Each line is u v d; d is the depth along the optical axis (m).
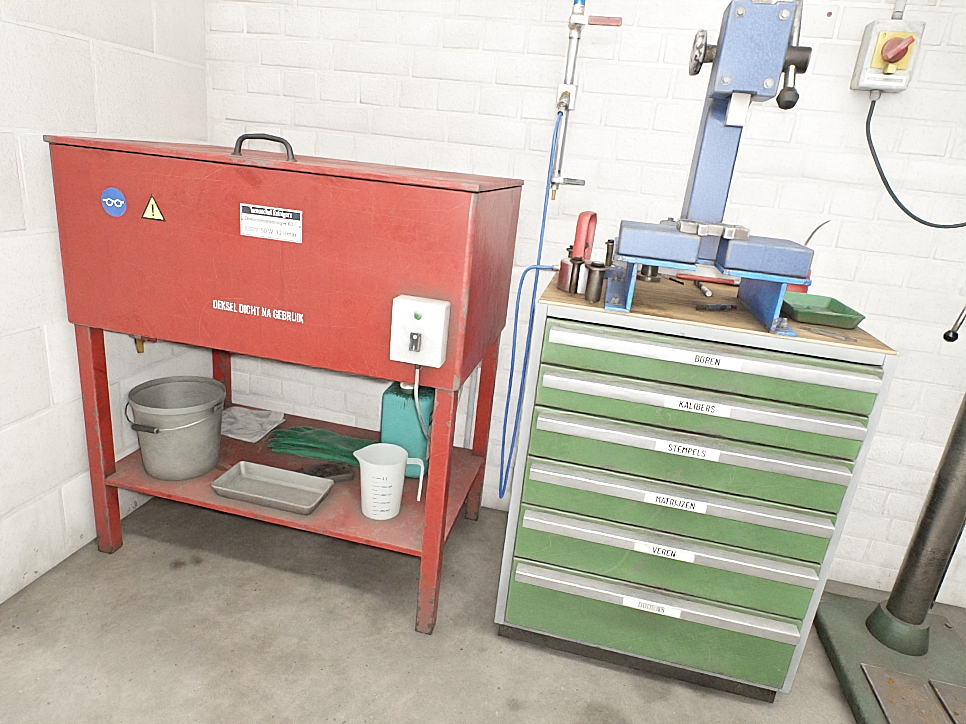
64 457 1.446
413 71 1.591
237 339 1.261
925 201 1.421
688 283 1.476
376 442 1.718
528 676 1.299
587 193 1.580
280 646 1.309
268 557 1.580
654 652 1.265
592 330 1.105
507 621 1.323
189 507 1.752
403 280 1.146
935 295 1.475
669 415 1.117
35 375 1.334
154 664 1.233
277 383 1.948
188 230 1.216
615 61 1.484
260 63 1.675
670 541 1.179
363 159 1.684
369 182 1.108
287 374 1.929
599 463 1.174
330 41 1.618
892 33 1.293
